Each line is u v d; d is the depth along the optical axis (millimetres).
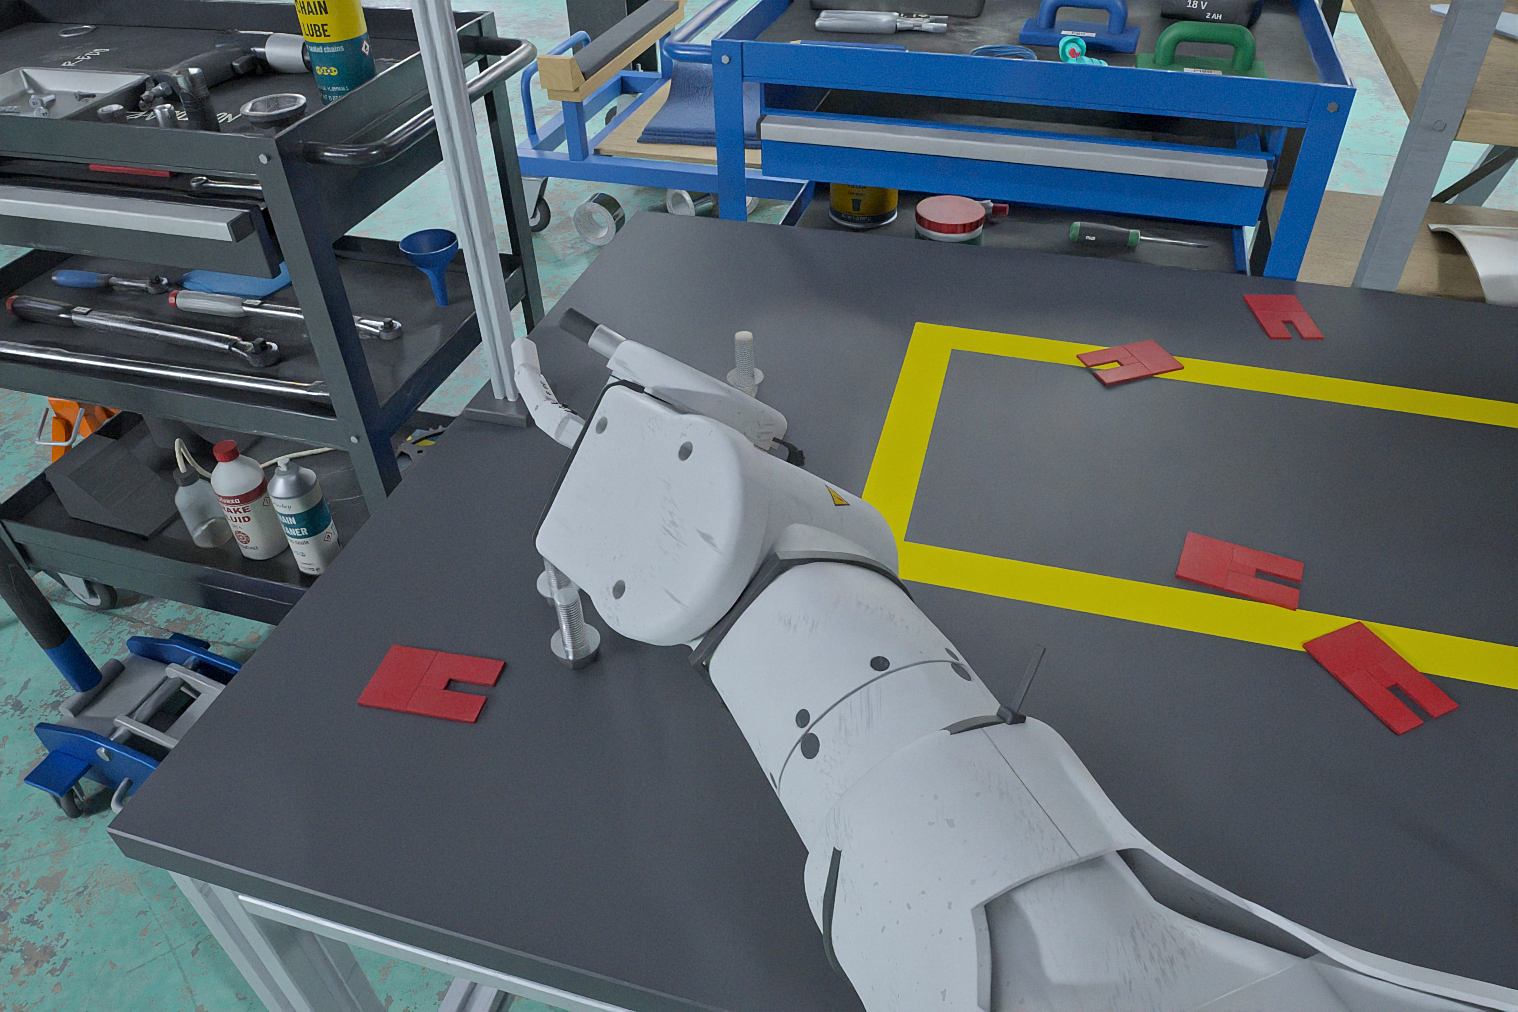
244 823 599
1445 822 577
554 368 962
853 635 329
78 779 1440
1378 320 993
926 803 279
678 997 517
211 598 1579
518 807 604
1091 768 614
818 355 967
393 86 1166
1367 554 746
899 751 293
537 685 674
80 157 1096
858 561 360
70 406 1877
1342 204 1708
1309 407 886
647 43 2877
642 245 1149
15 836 1452
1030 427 873
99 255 1173
